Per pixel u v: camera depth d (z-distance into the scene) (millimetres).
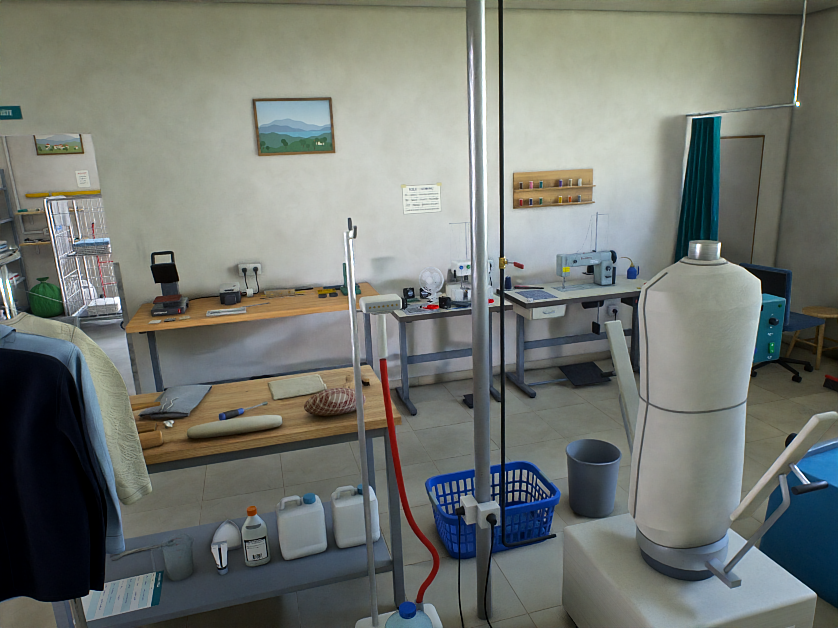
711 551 2002
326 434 2213
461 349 4670
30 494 1438
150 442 2098
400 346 4487
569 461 3092
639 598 1973
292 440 2183
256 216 4297
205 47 3956
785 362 4915
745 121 5196
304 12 4065
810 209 5228
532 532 2872
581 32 4615
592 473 3003
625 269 5227
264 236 4345
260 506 3315
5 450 1441
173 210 4141
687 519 1972
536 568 2733
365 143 4380
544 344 4825
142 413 2316
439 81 4416
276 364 4595
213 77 4011
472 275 2091
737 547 2201
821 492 2436
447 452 3826
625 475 3472
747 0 4480
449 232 4715
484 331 2131
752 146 5250
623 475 3473
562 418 4239
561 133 4768
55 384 1392
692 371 1841
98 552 1523
